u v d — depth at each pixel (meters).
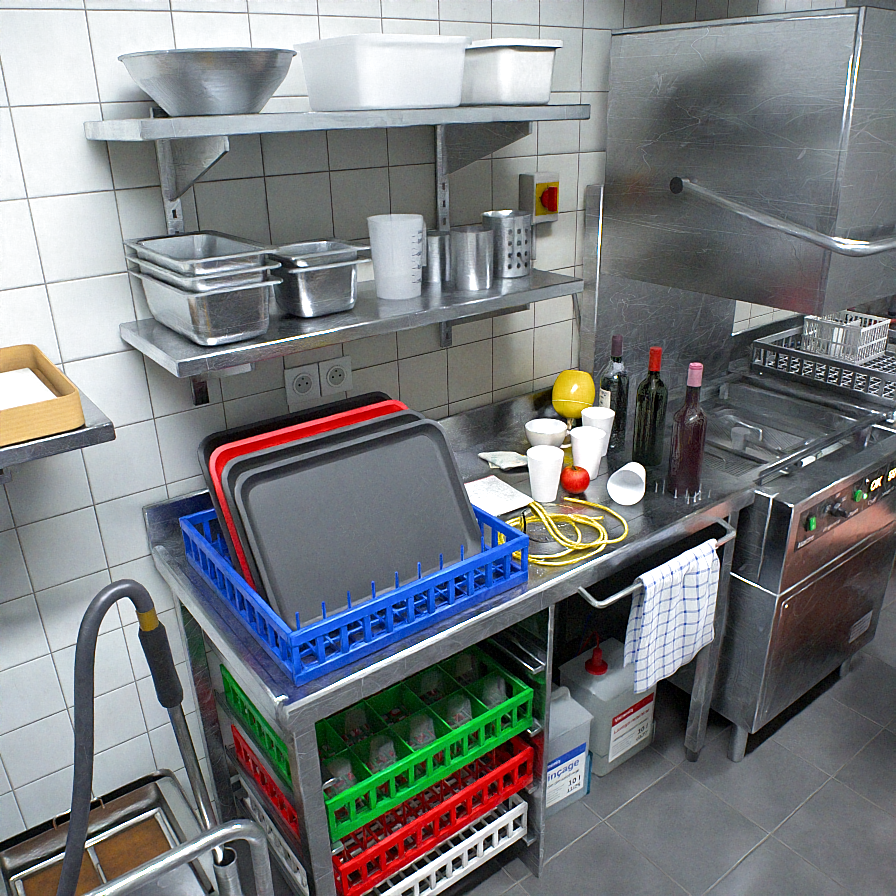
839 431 2.163
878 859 1.892
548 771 1.978
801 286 1.665
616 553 1.598
